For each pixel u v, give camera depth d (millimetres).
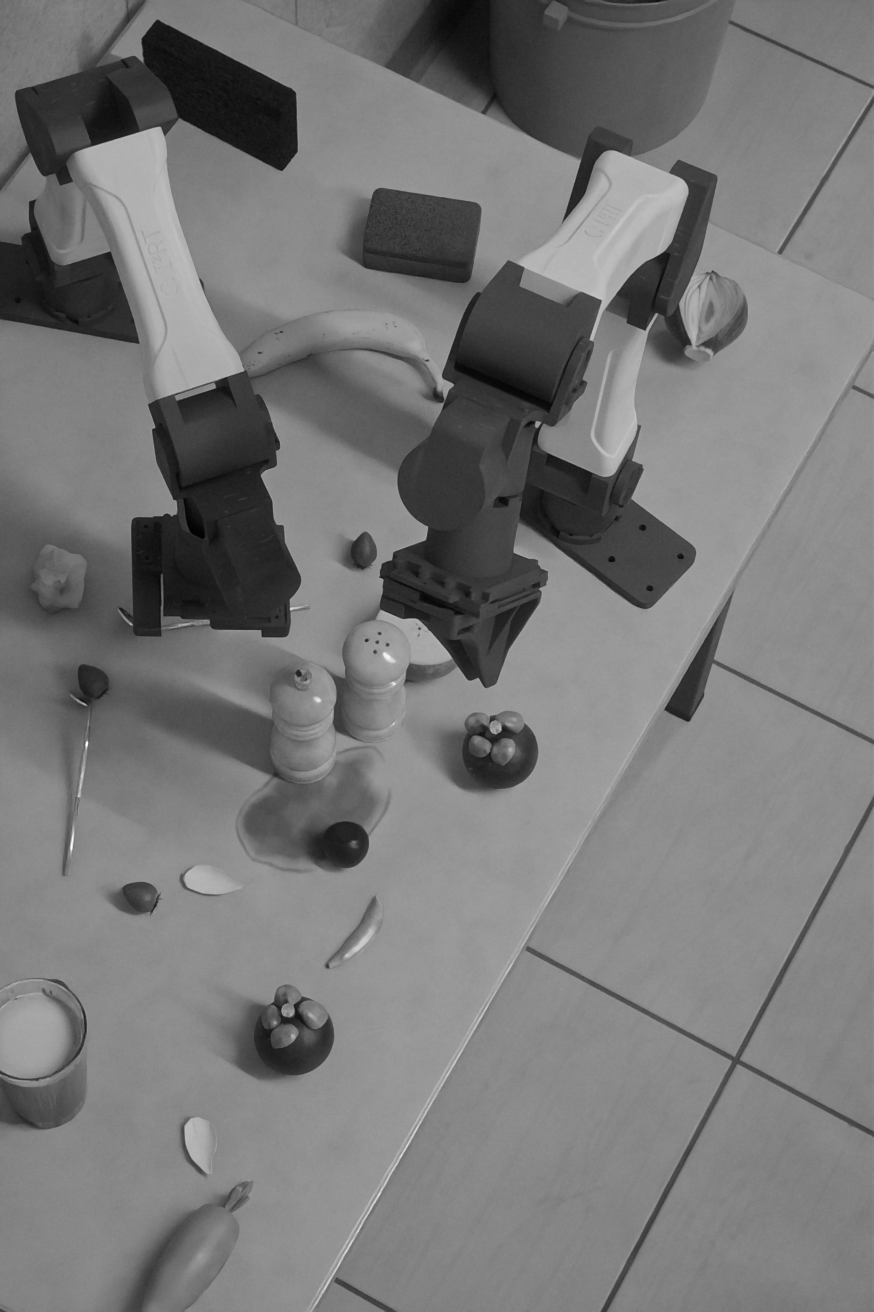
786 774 3062
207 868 2179
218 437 1978
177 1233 2028
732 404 2388
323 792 2215
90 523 2313
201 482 2022
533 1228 2833
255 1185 2077
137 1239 2056
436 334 2407
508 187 2476
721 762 3066
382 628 2138
